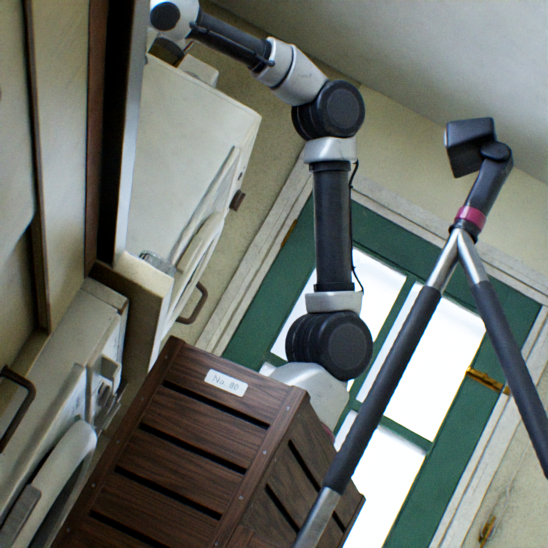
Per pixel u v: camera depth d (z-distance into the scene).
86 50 1.427
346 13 4.295
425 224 4.491
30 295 1.970
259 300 4.361
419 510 4.230
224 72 4.572
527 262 4.509
